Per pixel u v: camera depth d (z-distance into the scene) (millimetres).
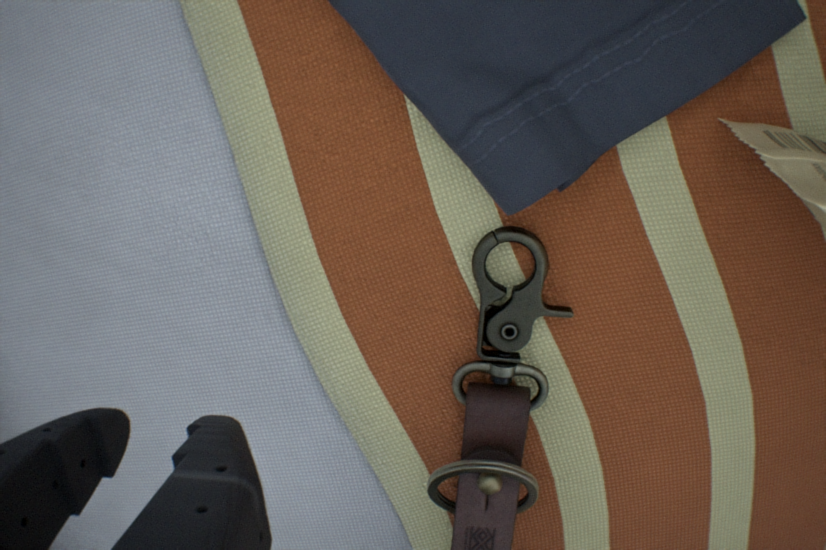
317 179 191
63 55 191
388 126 185
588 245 189
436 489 200
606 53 167
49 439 98
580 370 201
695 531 215
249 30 181
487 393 195
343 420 214
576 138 170
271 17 179
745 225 182
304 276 201
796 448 201
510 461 196
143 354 219
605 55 167
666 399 201
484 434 196
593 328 197
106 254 209
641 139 179
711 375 197
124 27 186
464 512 199
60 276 214
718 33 161
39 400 231
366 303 201
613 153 181
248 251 203
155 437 229
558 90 170
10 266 215
